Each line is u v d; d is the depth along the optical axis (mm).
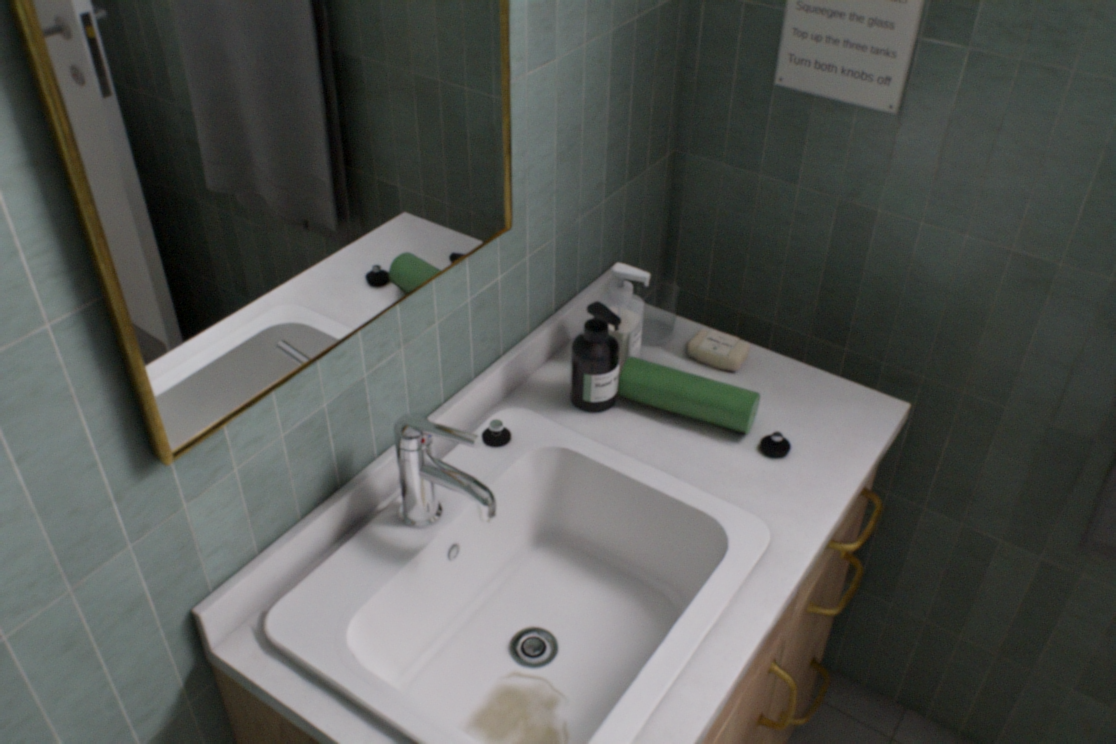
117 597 965
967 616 1795
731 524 1227
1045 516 1596
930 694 1949
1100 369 1421
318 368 1091
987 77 1309
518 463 1318
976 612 1778
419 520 1214
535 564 1353
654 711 1030
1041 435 1527
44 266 773
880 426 1393
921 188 1438
